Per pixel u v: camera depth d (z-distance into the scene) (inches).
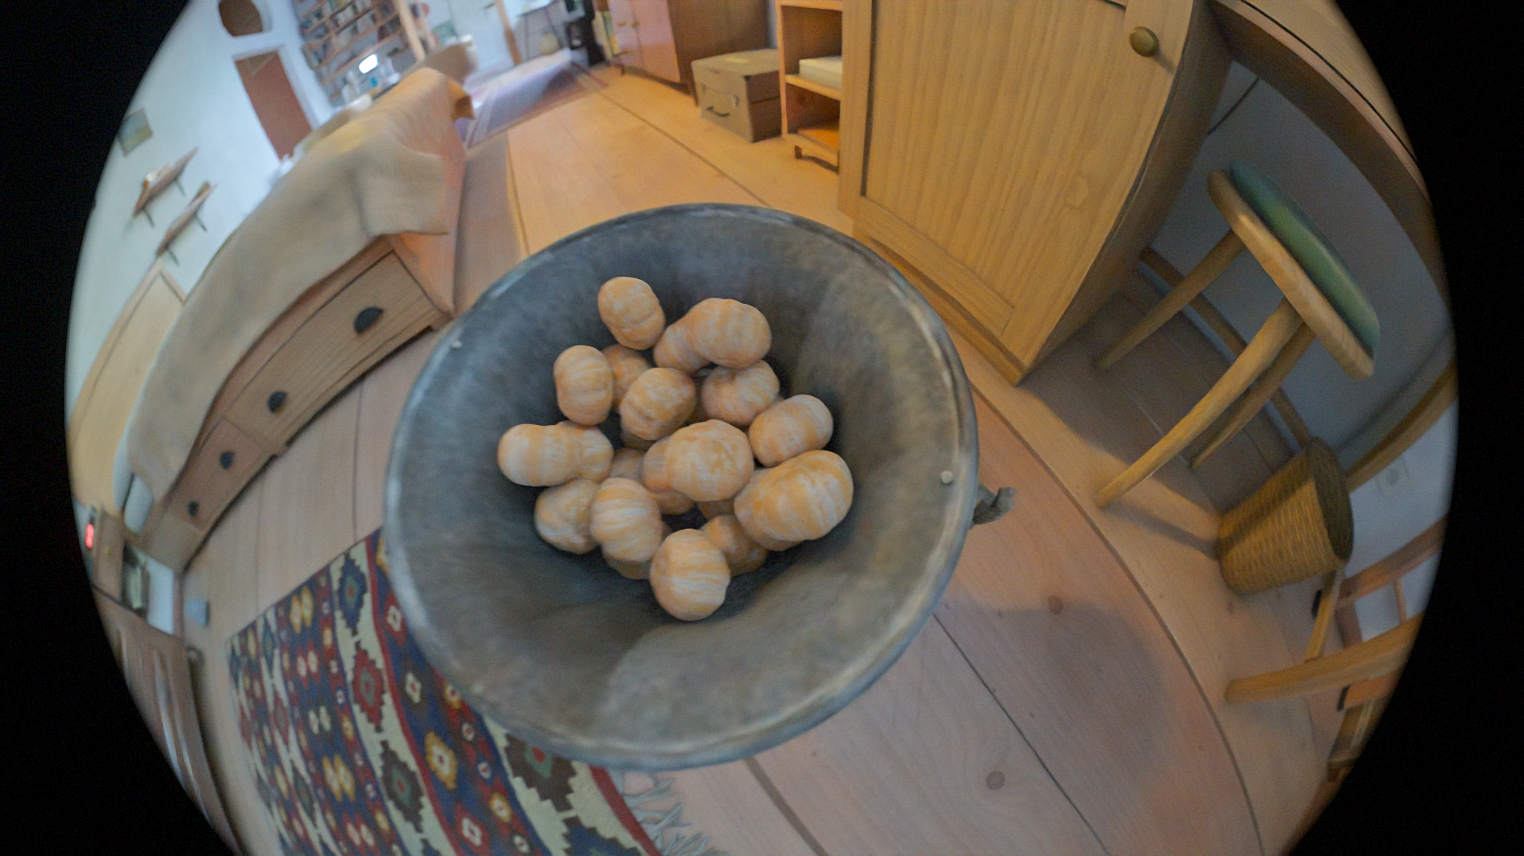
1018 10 9.38
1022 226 16.12
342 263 19.85
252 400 18.87
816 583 7.64
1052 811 9.87
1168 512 17.41
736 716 5.37
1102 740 11.40
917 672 15.56
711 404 11.76
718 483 9.58
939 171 18.77
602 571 11.87
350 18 68.38
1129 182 10.00
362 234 19.97
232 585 15.46
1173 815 6.28
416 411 9.06
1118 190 10.62
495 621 6.76
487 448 10.25
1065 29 8.40
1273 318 7.42
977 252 19.57
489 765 12.78
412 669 15.23
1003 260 18.25
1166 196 14.92
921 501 7.25
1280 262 5.72
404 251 23.81
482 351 10.68
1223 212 8.14
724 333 9.91
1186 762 8.26
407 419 8.79
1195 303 17.85
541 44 145.26
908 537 6.92
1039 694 13.83
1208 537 15.76
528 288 11.63
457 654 5.75
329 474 23.03
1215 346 23.89
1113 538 17.40
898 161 20.89
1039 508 19.10
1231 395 10.06
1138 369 23.32
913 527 7.00
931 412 8.22
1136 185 10.22
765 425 10.67
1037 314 17.62
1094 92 9.23
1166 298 15.93
